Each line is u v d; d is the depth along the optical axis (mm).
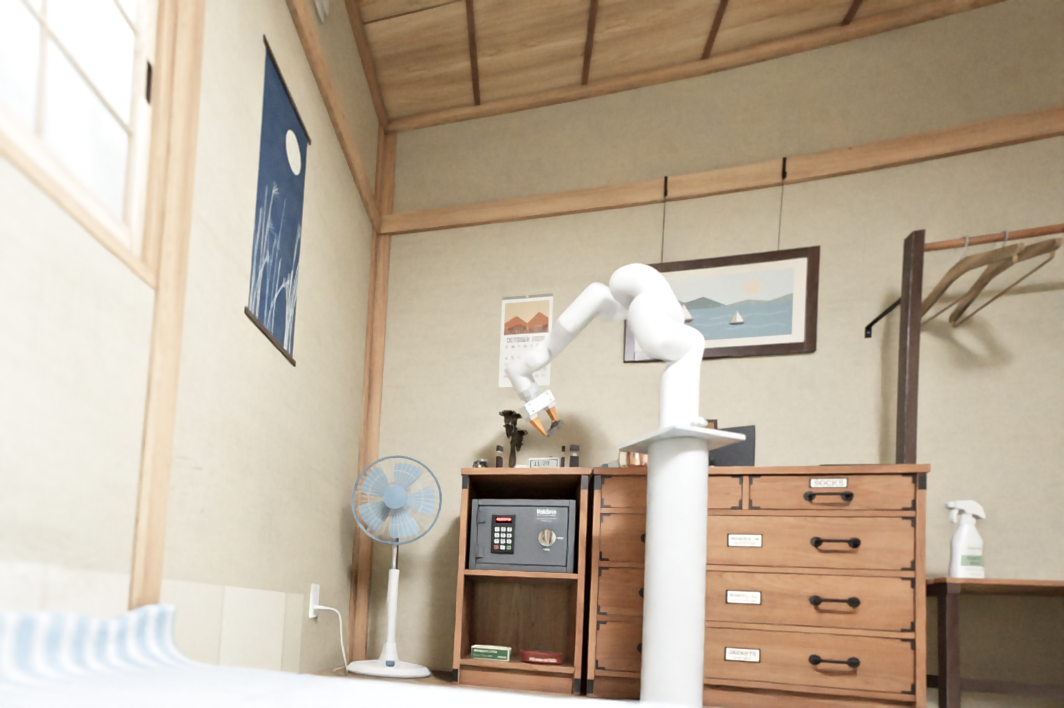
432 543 2478
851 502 1718
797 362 2163
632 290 1669
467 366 2494
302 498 1928
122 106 1099
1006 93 2071
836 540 1688
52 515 921
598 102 2429
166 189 1151
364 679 1981
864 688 1677
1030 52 2065
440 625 2444
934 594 1689
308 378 1933
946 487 2018
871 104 2170
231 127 1396
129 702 711
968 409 2020
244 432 1523
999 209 2047
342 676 2030
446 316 2535
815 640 1716
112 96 1074
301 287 1843
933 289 1960
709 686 1797
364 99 2398
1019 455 1976
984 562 1977
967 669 1967
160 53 1146
